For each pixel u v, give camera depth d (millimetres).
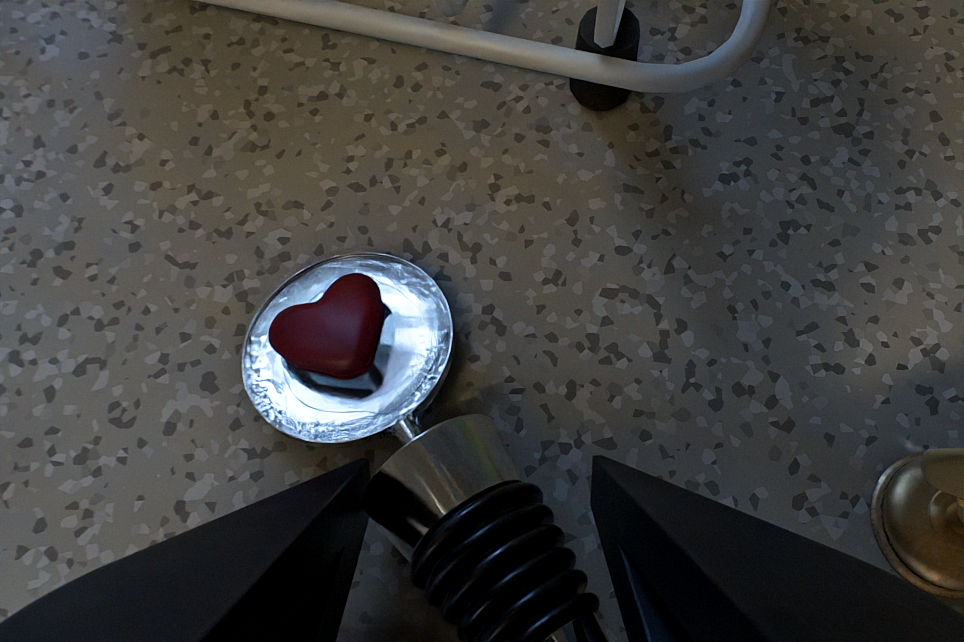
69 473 155
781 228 170
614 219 171
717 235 170
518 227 171
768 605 81
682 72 155
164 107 184
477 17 191
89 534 151
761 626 76
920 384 157
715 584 87
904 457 152
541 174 176
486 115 181
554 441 155
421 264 169
